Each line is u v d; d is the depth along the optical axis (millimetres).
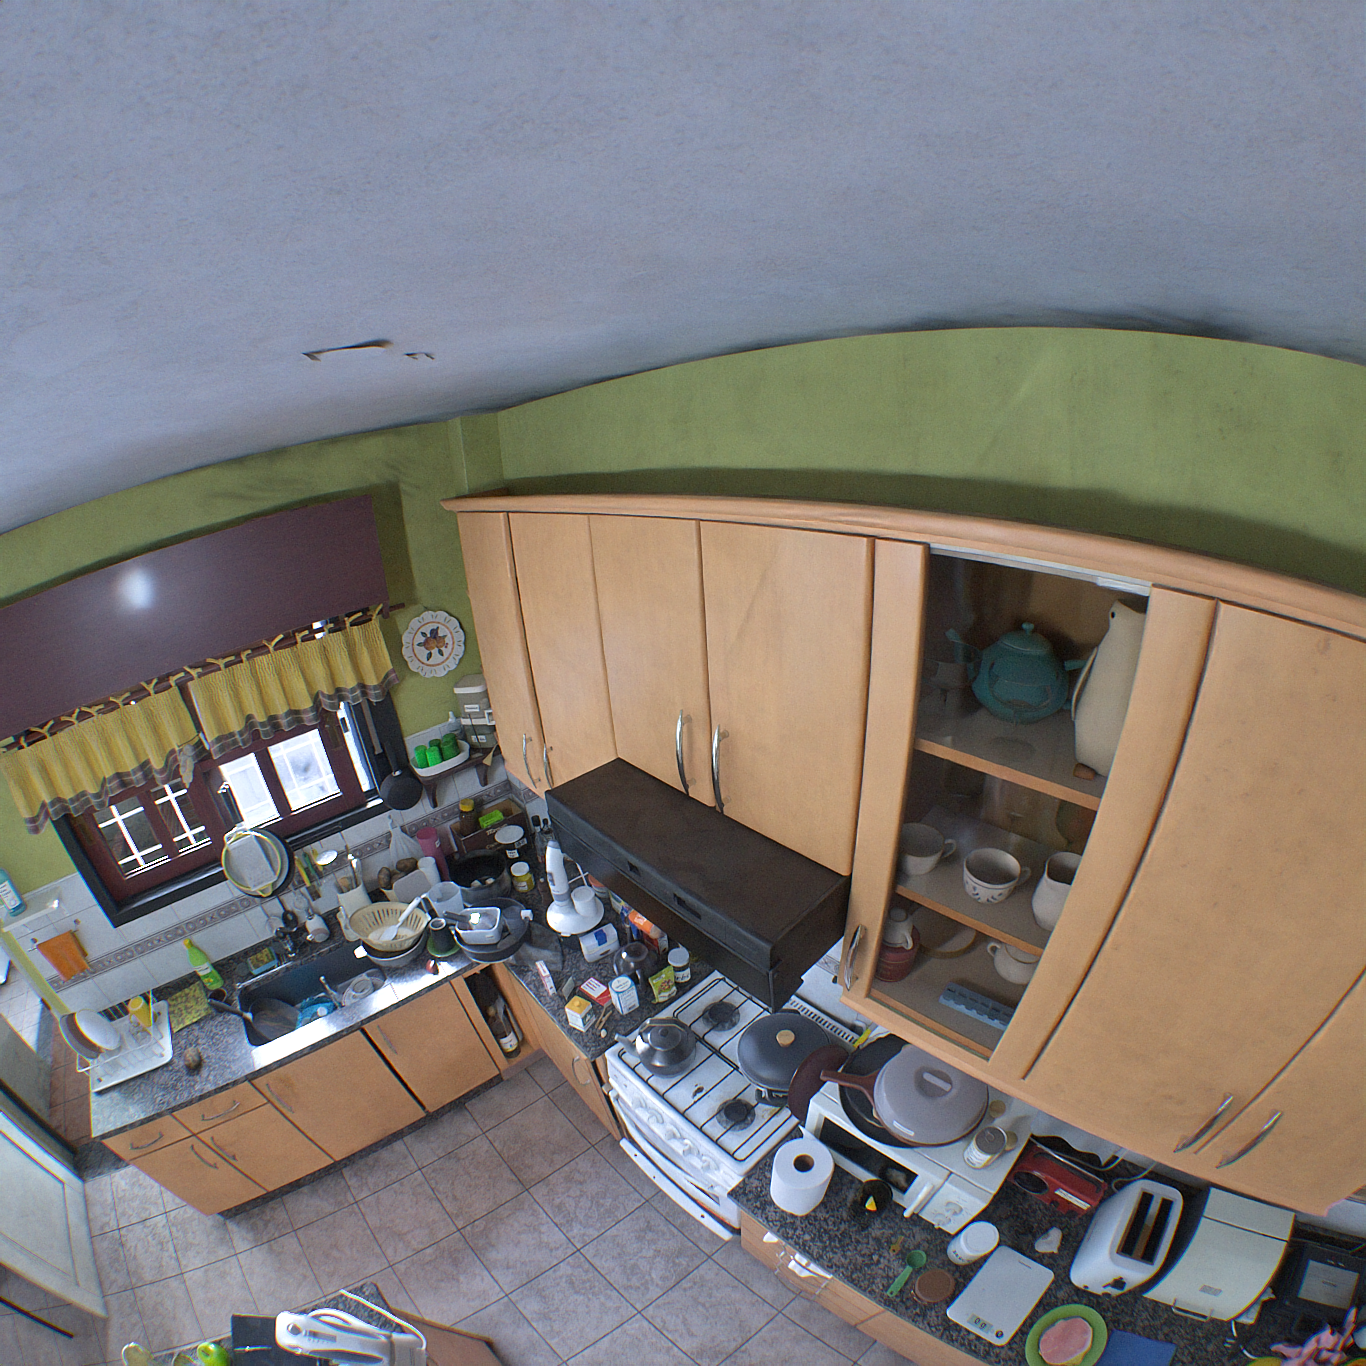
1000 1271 711
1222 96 89
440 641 2006
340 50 101
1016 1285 665
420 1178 1585
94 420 431
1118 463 646
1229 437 512
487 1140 1799
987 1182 778
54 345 209
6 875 879
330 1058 1425
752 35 139
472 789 2250
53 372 248
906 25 121
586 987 1646
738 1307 1174
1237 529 545
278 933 1645
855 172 274
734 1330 1090
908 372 830
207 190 155
